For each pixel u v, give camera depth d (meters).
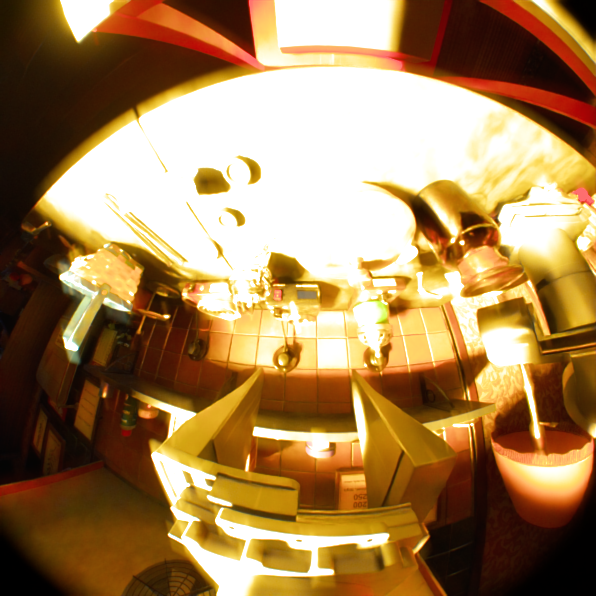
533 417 0.151
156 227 0.223
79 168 0.113
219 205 0.192
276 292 0.340
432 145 0.107
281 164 0.146
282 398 0.403
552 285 0.061
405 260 0.255
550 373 0.253
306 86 0.085
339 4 0.145
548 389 0.229
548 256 0.066
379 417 0.060
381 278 0.321
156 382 0.437
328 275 0.193
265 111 0.103
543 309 0.070
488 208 0.146
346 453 0.307
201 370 0.462
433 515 0.158
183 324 0.555
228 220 0.205
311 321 0.415
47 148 0.445
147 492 0.240
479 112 0.067
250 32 0.307
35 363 0.417
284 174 0.156
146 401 0.290
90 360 0.479
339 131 0.114
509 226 0.100
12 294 0.738
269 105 0.099
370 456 0.060
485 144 0.087
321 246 0.140
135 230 0.221
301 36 0.229
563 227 0.056
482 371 0.356
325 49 0.280
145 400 0.291
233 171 0.145
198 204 0.189
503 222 0.106
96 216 0.187
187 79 0.438
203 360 0.480
